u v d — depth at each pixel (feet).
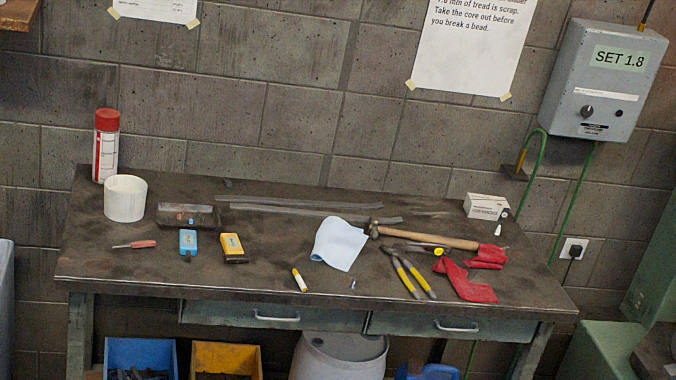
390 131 8.201
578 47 7.634
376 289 6.932
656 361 7.871
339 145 8.204
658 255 8.699
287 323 6.983
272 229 7.464
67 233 6.807
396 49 7.749
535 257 7.912
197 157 8.058
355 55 7.724
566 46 7.844
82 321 6.675
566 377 8.960
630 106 8.024
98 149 7.420
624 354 8.362
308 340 8.139
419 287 7.080
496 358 10.056
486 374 10.178
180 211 7.404
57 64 7.376
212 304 6.767
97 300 8.783
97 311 8.859
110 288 6.409
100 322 8.942
